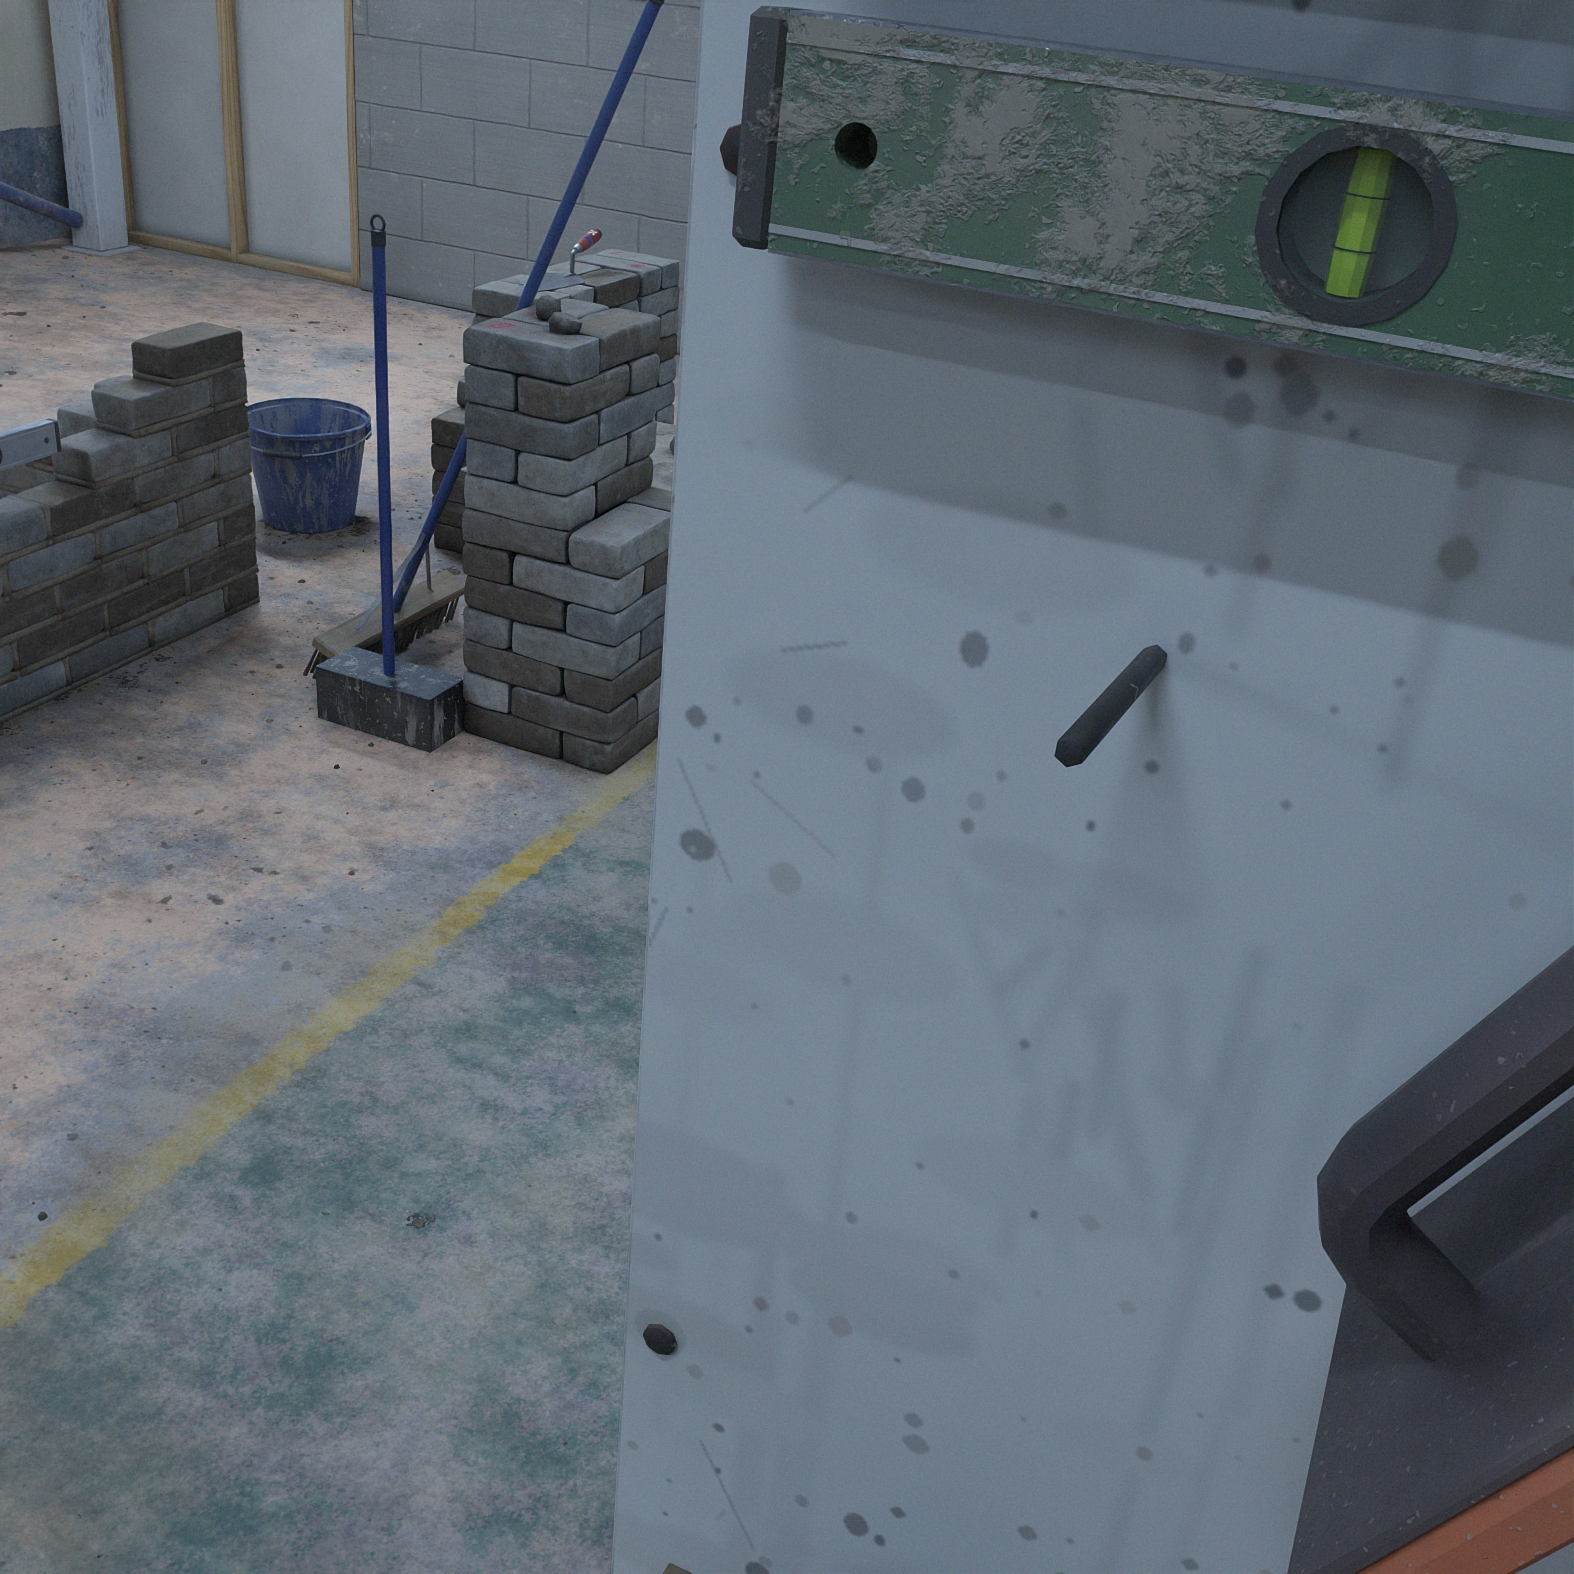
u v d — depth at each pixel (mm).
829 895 564
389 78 5877
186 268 6359
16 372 4981
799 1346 661
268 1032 2346
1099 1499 629
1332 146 379
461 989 2477
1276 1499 594
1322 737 471
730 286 489
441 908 2662
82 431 3528
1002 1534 659
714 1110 627
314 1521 1667
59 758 2969
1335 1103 518
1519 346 380
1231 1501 603
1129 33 417
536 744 3137
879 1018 577
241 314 5820
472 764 3091
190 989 2415
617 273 4222
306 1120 2192
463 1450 1760
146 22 6295
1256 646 468
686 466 519
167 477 3285
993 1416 634
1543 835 457
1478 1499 383
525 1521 1691
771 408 499
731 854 574
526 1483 1731
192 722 3135
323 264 6418
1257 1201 545
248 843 2779
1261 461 447
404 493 4351
